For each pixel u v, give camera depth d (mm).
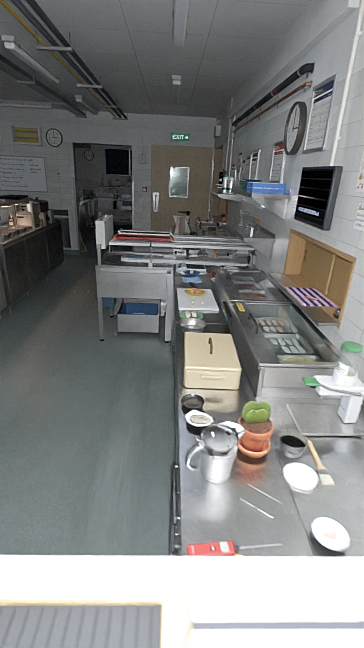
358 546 847
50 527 1759
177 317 2142
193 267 3214
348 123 1598
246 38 2662
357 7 1540
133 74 3802
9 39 2834
